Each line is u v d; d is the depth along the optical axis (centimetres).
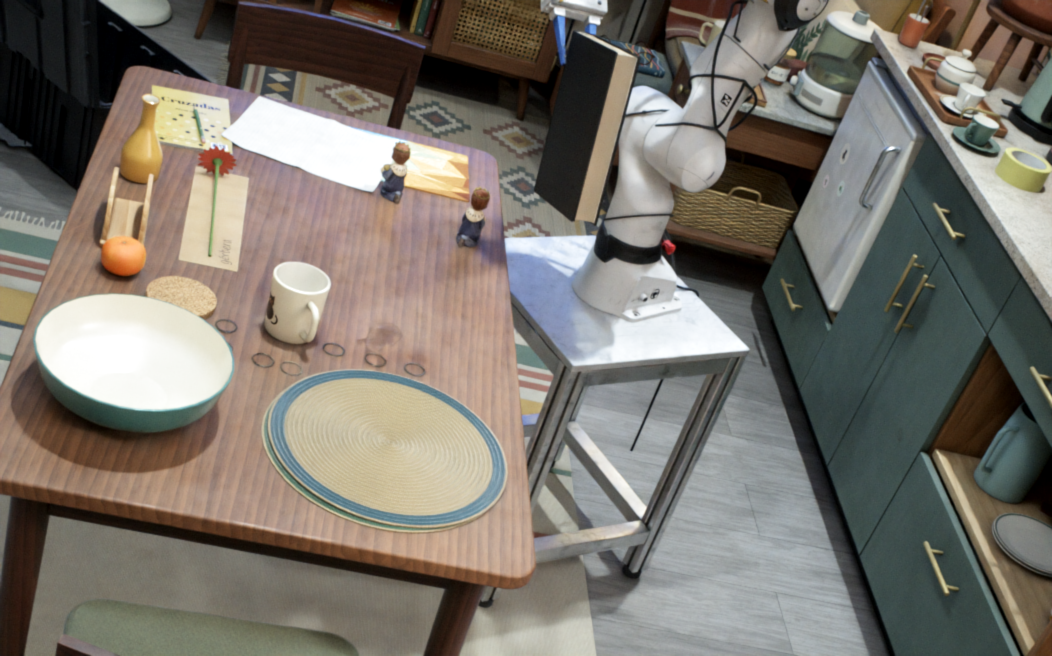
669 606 307.2
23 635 192.5
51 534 271.3
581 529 319.3
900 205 340.7
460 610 192.1
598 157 199.5
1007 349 282.4
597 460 316.5
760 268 448.1
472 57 463.4
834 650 311.4
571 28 496.5
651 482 341.1
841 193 372.5
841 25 384.4
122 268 208.0
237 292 215.8
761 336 413.5
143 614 198.9
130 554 273.1
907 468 311.6
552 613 294.2
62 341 188.3
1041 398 267.7
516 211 430.1
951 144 319.1
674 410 369.0
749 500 346.9
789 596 321.8
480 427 205.1
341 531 180.4
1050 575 277.7
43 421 180.6
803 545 338.7
